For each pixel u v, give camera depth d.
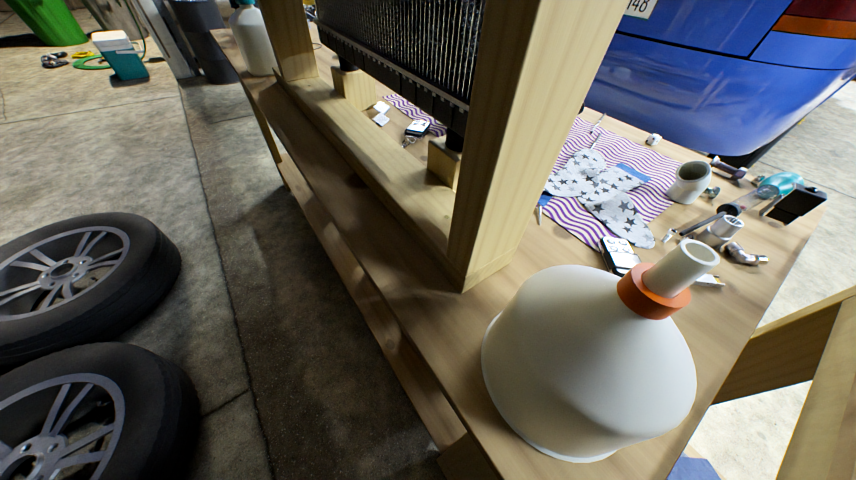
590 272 0.216
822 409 0.287
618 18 0.174
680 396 0.172
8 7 4.509
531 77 0.161
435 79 0.382
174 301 1.165
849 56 1.000
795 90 1.076
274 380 0.976
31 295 1.106
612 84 1.426
